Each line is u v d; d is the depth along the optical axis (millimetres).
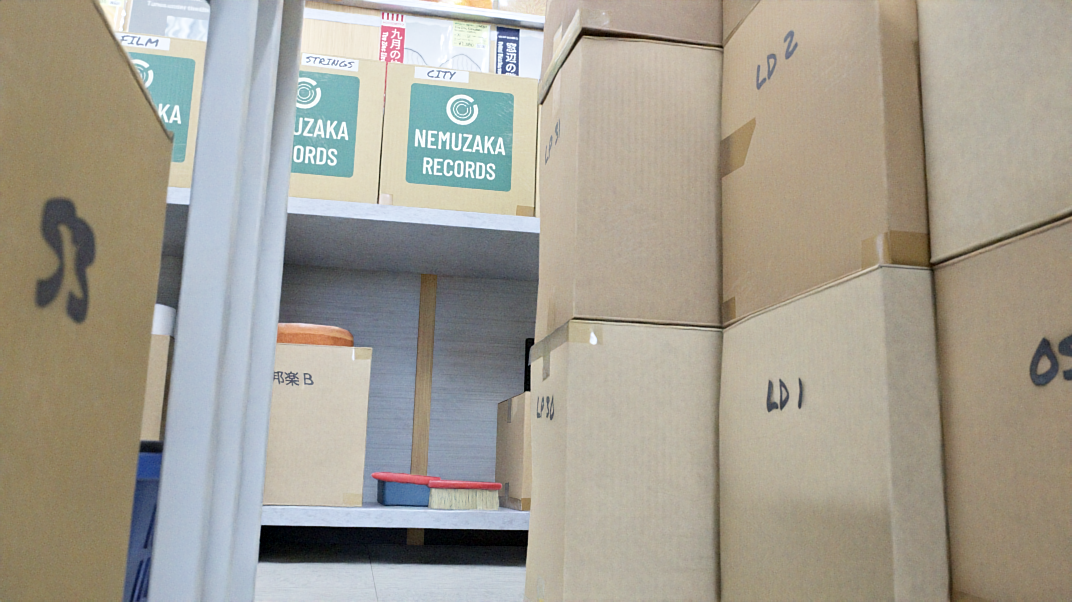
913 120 769
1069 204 597
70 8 268
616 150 1105
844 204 815
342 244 2156
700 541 1034
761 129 996
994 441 654
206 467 544
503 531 2434
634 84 1125
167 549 531
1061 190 604
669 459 1045
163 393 1838
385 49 2577
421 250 2191
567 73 1182
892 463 707
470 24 2653
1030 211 632
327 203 1924
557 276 1154
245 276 711
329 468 1900
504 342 2533
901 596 688
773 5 988
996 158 671
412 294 2507
